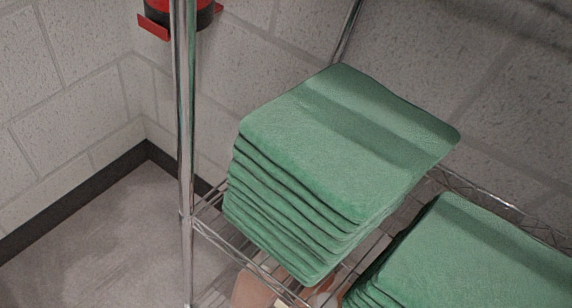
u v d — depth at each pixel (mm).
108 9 836
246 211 455
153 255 1150
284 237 427
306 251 417
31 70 795
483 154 534
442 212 398
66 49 824
